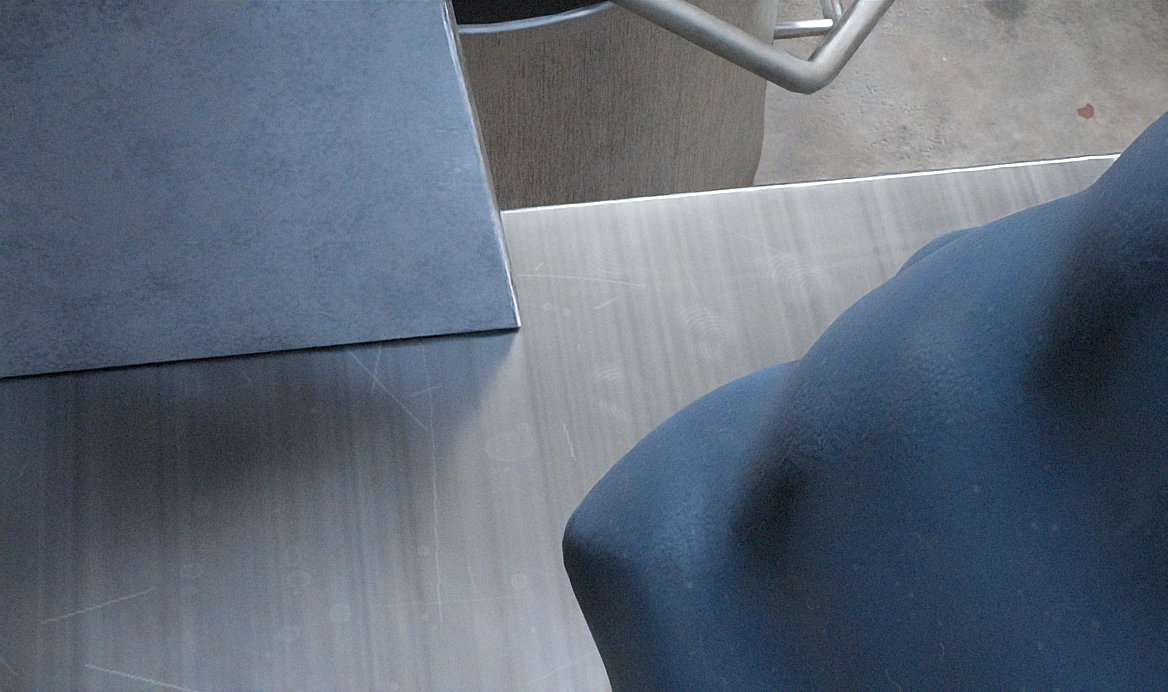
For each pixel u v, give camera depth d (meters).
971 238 0.116
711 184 1.181
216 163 0.297
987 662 0.107
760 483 0.121
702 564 0.123
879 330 0.115
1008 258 0.111
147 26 0.273
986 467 0.106
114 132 0.289
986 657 0.107
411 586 0.313
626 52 1.024
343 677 0.304
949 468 0.107
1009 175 0.361
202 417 0.330
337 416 0.330
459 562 0.315
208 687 0.303
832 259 0.350
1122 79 1.592
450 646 0.307
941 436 0.108
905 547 0.110
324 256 0.318
